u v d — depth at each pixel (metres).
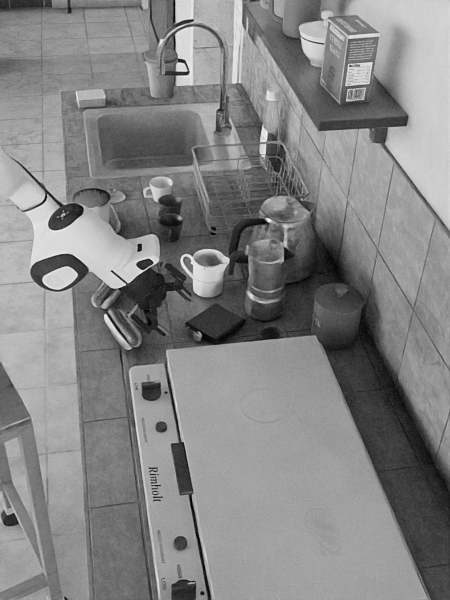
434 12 1.282
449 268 1.290
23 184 1.406
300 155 2.100
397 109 1.432
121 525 1.300
